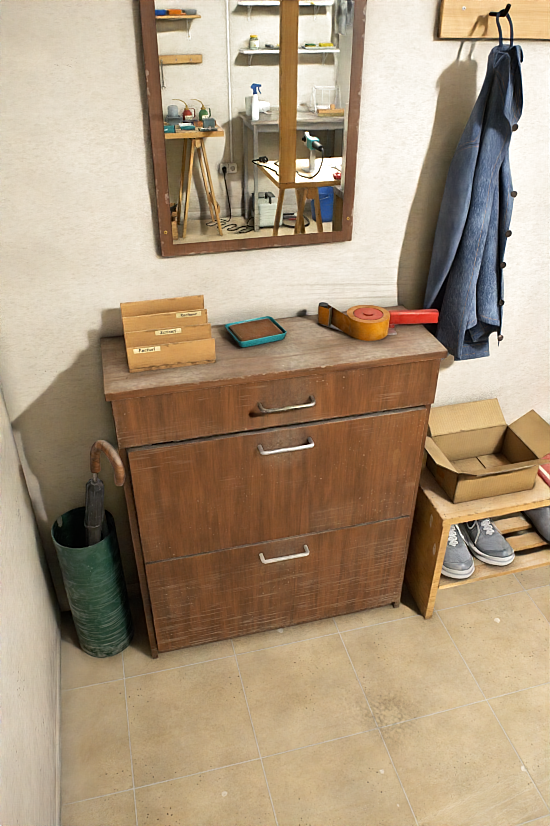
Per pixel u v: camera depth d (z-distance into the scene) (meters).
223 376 1.490
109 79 1.349
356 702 1.860
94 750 1.733
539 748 1.742
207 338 1.558
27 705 1.421
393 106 1.528
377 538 1.914
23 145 1.373
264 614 1.967
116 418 1.474
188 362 1.525
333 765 1.706
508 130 1.475
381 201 1.649
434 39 1.470
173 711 1.832
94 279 1.568
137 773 1.683
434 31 1.460
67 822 1.576
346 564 1.940
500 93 1.437
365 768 1.699
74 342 1.640
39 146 1.382
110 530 1.888
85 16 1.277
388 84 1.498
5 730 1.204
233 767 1.700
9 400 1.678
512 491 1.934
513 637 2.047
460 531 2.126
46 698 1.648
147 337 1.517
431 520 1.955
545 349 2.051
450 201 1.580
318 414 1.614
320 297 1.750
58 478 1.843
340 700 1.865
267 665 1.961
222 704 1.852
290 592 1.943
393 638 2.045
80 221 1.487
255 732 1.782
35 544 1.827
